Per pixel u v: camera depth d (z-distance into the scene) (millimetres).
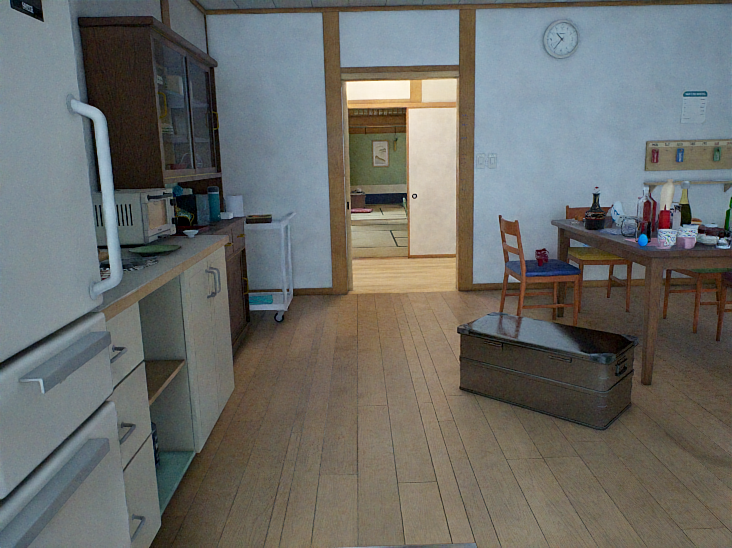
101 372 1135
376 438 2633
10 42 864
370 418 2837
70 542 999
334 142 5179
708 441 2532
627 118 5197
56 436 963
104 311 1451
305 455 2497
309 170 5234
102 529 1121
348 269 5561
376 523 2020
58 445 972
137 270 1950
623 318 4436
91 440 1072
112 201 1074
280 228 4388
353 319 4594
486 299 5127
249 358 3745
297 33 5009
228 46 5019
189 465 2439
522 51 5071
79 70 2684
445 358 3655
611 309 4699
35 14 933
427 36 5033
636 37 5066
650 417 2774
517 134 5206
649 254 2966
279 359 3713
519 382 2905
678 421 2726
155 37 2790
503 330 3028
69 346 1011
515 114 5173
